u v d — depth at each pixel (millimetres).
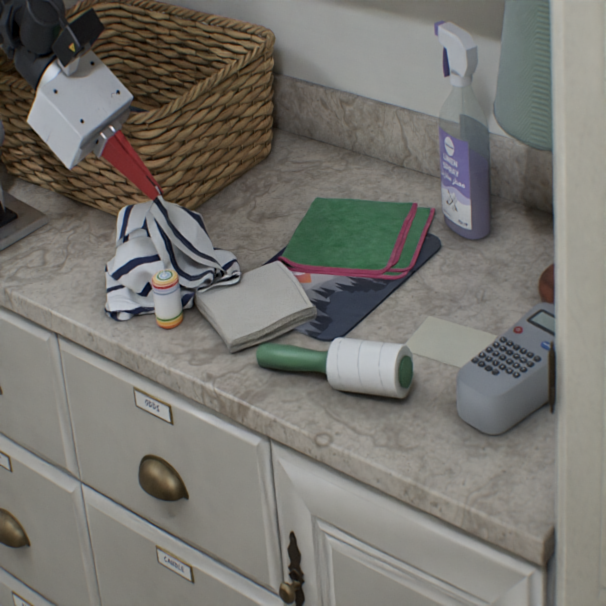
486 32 2169
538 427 1766
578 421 1511
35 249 2277
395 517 1762
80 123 2017
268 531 1953
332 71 2413
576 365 1488
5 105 2423
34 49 2036
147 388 2030
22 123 2404
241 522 1983
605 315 1434
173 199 2266
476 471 1713
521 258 2088
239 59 2312
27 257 2259
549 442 1739
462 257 2108
